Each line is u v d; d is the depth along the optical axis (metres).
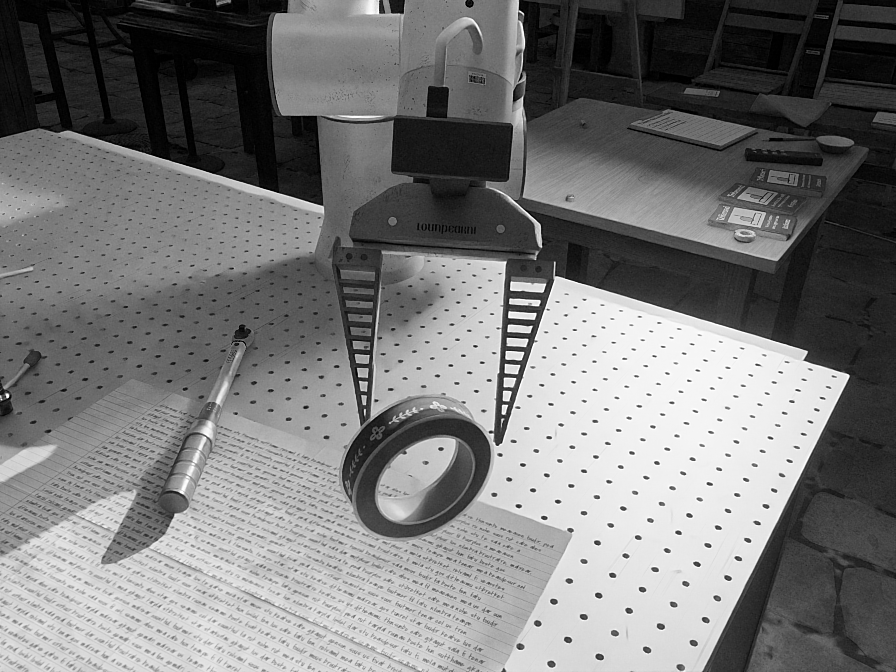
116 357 0.910
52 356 0.910
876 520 1.976
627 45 5.625
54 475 0.739
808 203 1.713
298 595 0.623
